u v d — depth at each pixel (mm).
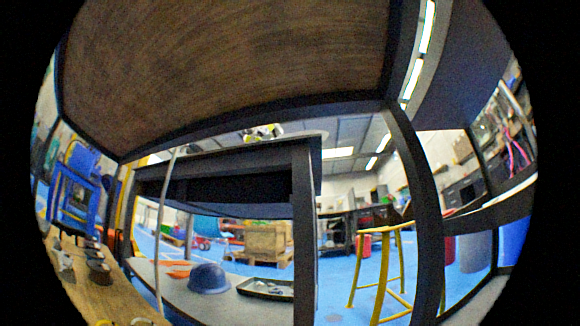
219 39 182
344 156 5889
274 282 669
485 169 170
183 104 308
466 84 130
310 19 158
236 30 172
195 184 545
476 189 1017
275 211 607
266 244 1829
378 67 220
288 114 312
